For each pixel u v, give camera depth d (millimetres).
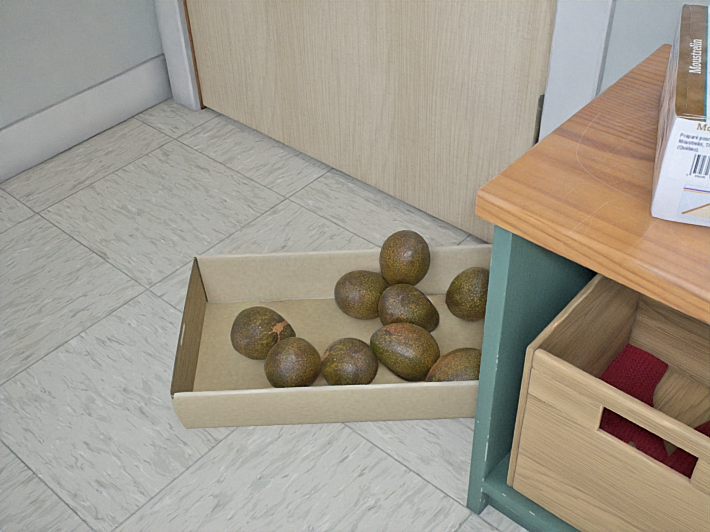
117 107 1661
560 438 837
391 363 1112
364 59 1330
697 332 998
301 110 1503
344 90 1399
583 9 1010
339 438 1085
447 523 988
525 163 731
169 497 1024
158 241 1399
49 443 1091
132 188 1516
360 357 1087
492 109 1207
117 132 1661
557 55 1067
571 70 1065
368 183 1482
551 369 789
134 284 1320
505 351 826
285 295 1276
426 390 1048
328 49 1374
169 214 1455
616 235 654
